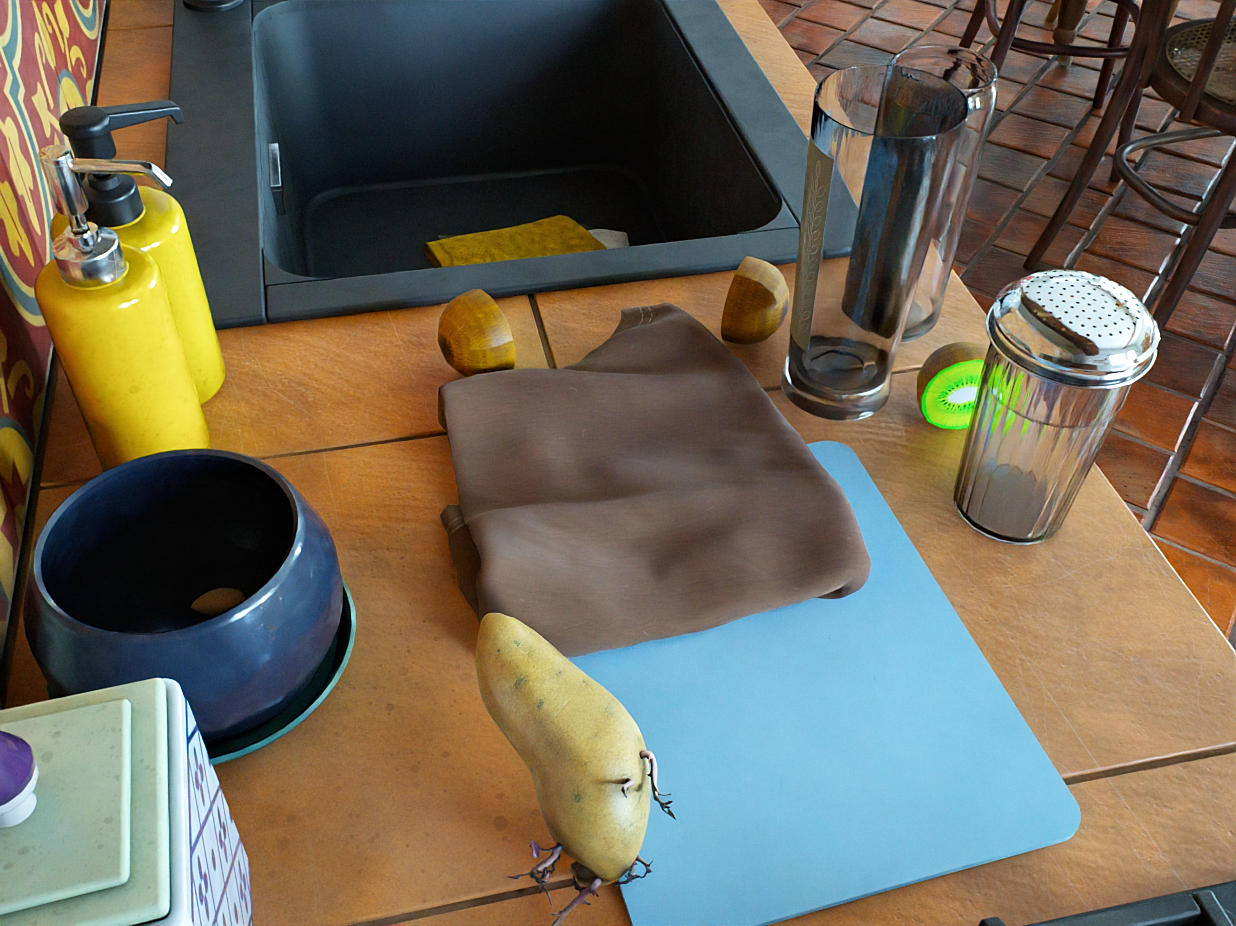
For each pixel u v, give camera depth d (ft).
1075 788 1.839
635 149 4.211
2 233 2.282
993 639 2.040
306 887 1.698
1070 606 2.097
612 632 1.952
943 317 2.682
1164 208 6.677
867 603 2.072
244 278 2.678
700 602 2.013
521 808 1.792
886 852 1.742
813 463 2.241
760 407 2.388
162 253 2.160
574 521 2.088
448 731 1.884
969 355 2.302
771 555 2.067
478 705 1.919
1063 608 2.093
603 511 2.110
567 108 4.141
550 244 3.720
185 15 3.608
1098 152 7.175
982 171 8.665
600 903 1.689
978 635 2.046
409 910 1.680
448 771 1.833
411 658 1.982
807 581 2.038
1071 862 1.753
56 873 1.194
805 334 2.333
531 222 4.037
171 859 1.248
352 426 2.380
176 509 2.012
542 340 2.600
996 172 8.660
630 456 2.287
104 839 1.220
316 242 3.920
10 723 1.316
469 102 4.048
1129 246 8.016
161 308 2.019
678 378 2.426
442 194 4.147
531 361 2.539
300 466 2.297
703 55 3.514
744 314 2.476
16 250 2.356
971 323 2.668
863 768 1.839
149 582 2.029
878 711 1.914
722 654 1.986
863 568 2.052
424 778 1.824
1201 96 6.309
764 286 2.471
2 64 2.459
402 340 2.578
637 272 2.734
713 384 2.430
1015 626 2.062
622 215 4.081
